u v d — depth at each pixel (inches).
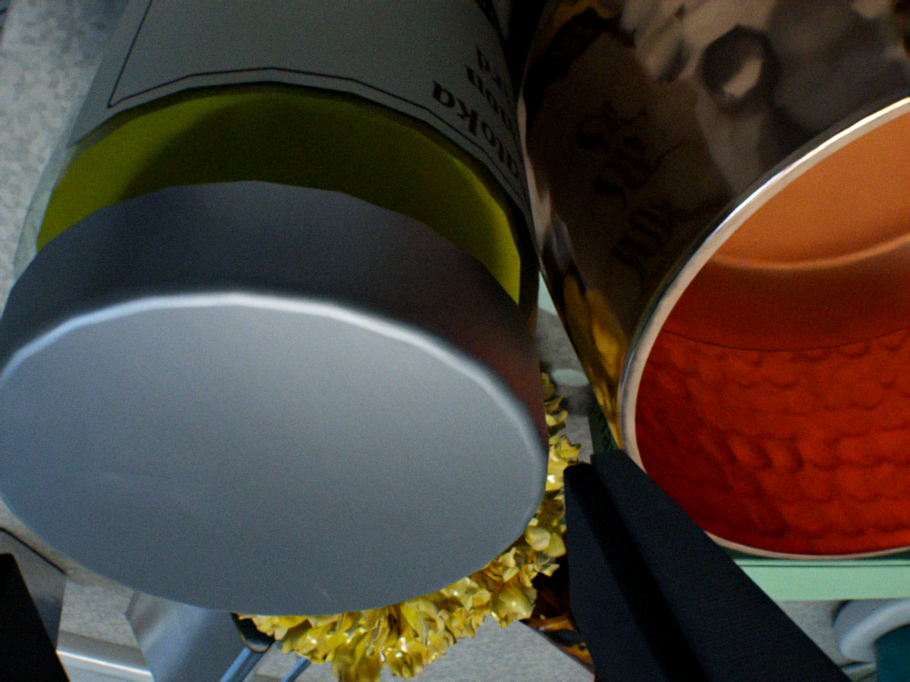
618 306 5.38
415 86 4.66
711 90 4.77
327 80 4.39
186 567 5.04
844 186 8.56
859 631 14.83
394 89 4.55
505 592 9.80
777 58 4.51
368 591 5.28
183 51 4.54
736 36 4.72
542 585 12.89
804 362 9.12
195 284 3.56
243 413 4.06
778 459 8.11
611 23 5.49
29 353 3.73
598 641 2.51
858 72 4.20
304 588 5.24
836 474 8.03
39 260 4.04
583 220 5.72
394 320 3.73
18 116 7.64
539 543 8.96
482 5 6.10
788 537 7.36
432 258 4.06
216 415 4.06
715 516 7.16
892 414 8.46
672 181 4.92
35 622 2.53
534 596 10.06
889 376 8.79
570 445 10.35
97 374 3.84
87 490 4.47
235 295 3.56
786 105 4.41
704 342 9.03
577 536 2.58
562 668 16.64
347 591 5.28
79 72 7.38
